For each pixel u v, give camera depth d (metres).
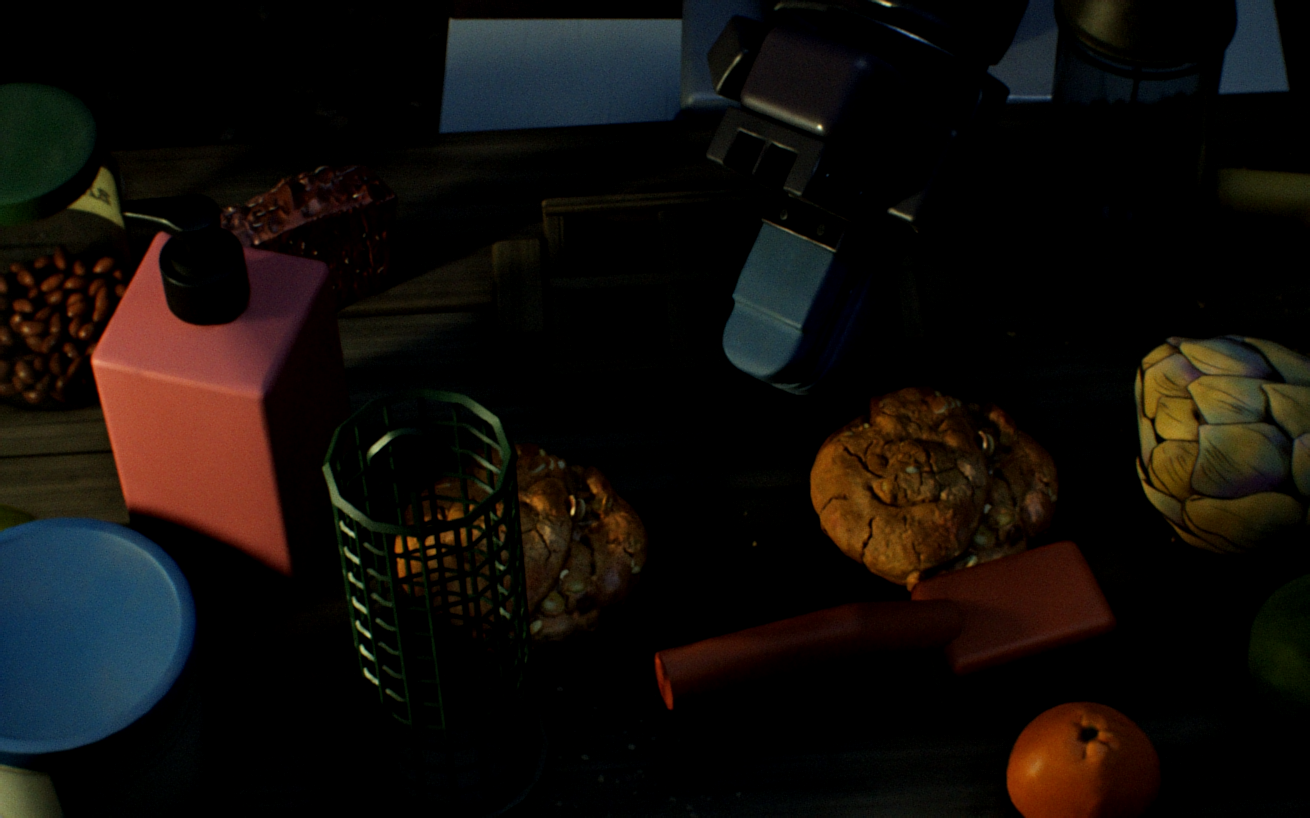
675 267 1.356
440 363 1.353
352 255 1.355
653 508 1.296
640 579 1.271
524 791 1.196
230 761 1.215
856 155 0.995
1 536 1.164
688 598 1.264
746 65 1.101
